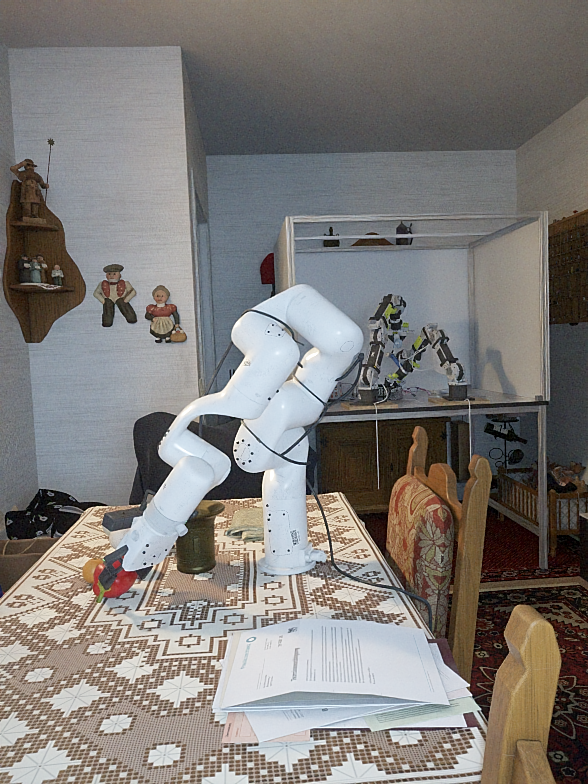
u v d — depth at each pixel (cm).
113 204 279.4
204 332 402.7
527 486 369.7
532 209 428.8
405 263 405.7
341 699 81.5
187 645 100.8
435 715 78.0
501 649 245.2
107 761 72.9
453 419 461.0
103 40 268.8
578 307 373.2
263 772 69.8
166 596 121.2
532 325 330.1
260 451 122.6
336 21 260.9
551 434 416.2
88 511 187.0
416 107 360.9
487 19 264.1
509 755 51.8
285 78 314.6
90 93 275.4
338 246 440.0
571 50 296.1
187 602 117.9
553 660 51.5
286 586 123.6
